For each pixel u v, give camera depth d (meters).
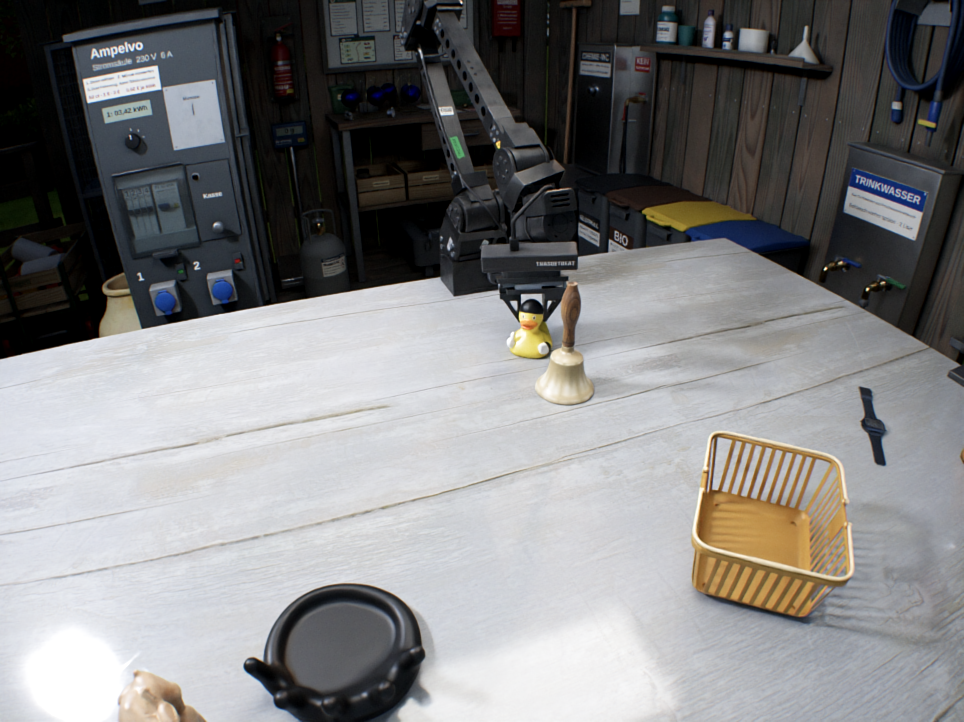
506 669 0.435
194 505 0.595
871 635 0.431
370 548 0.548
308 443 0.691
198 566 0.522
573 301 0.703
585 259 1.211
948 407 0.717
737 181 2.262
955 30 1.159
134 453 0.671
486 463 0.656
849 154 1.590
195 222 1.502
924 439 0.659
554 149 3.674
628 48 2.625
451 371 0.830
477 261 1.036
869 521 0.548
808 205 1.948
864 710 0.373
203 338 0.935
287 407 0.757
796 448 0.537
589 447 0.677
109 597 0.481
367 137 3.327
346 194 3.289
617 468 0.643
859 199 1.596
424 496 0.611
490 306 1.015
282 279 3.044
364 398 0.774
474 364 0.846
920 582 0.472
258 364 0.856
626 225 2.357
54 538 0.540
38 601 0.467
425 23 0.933
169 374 0.835
